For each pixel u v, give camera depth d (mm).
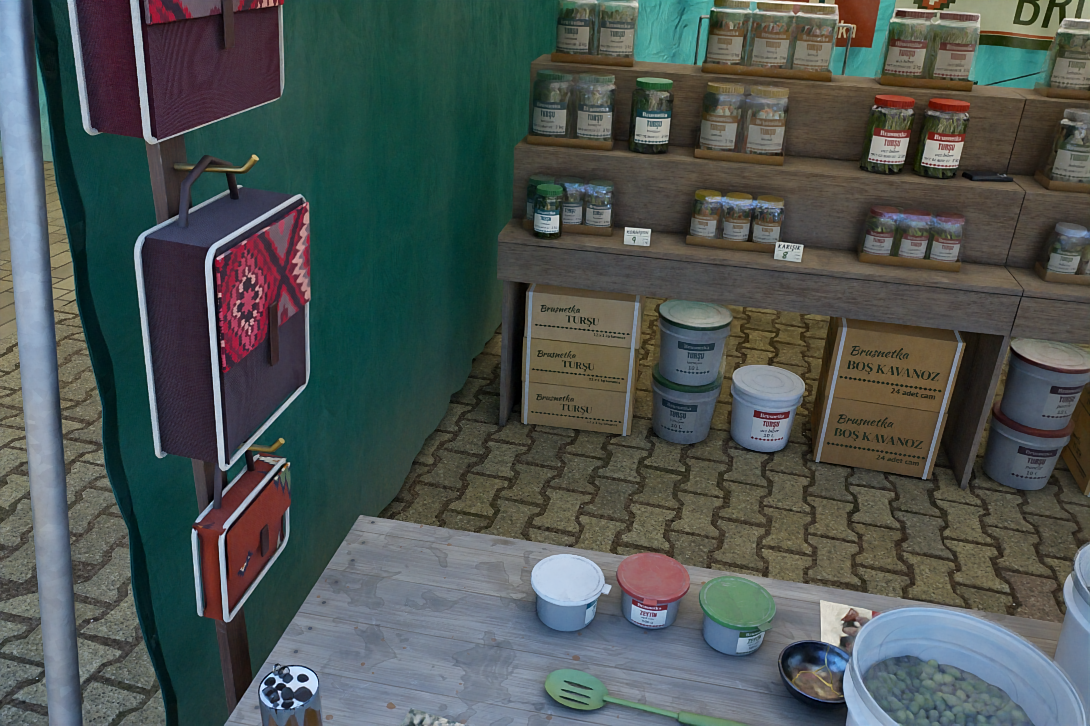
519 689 1379
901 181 2900
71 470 2958
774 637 1507
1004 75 5077
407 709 1335
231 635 1499
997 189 2856
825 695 1385
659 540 2754
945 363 2954
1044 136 2979
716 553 2709
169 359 1145
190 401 1167
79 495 2835
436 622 1503
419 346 2906
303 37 1844
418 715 1324
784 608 1573
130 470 1438
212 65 1089
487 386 3621
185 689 1676
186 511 1588
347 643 1451
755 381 3233
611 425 3306
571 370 3237
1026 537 2853
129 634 2300
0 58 1003
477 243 3534
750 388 3185
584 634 1493
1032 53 5006
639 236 2970
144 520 1498
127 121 993
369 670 1401
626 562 1550
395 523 1745
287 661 1410
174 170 1176
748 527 2835
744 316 4409
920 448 3094
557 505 2896
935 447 3083
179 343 1130
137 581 1491
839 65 5219
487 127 3472
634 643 1479
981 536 2848
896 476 3146
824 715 1360
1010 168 3039
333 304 2189
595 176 3082
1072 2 4791
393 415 2709
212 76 1095
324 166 2062
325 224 2088
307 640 1453
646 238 2969
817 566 2676
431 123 2759
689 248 2970
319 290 2100
